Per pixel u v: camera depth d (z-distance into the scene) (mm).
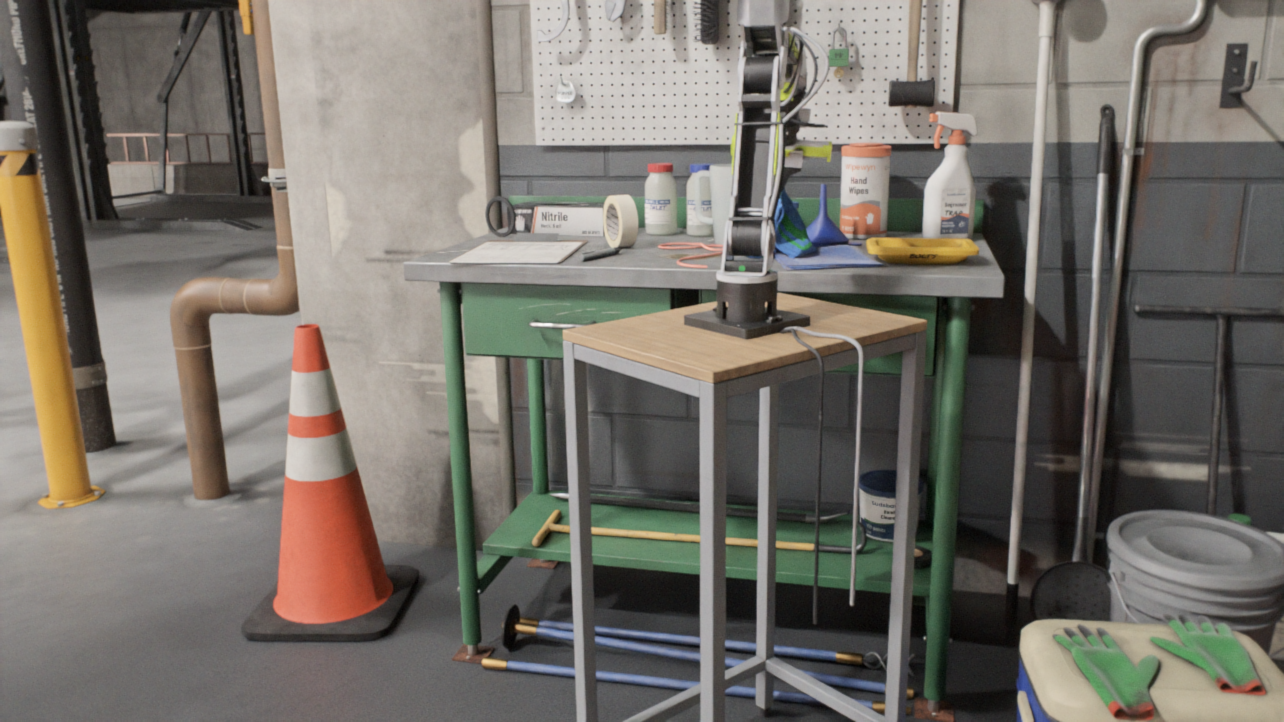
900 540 1700
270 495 3260
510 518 2536
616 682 2189
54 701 2153
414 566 2748
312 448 2367
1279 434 2292
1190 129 2184
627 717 2065
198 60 16774
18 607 2558
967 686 2153
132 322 5874
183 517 3098
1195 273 2252
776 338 1510
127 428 3956
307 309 2779
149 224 10217
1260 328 2248
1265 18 2101
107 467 3535
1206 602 1835
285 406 4208
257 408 4187
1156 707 1559
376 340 2751
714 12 2296
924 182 2341
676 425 2636
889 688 1776
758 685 2048
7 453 3694
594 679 1732
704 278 1901
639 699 2126
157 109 17181
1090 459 2251
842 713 1879
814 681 1943
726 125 2397
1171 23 2144
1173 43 2152
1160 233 2249
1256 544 1961
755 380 1388
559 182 2550
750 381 1382
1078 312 2331
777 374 1414
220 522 3056
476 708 2104
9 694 2181
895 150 2339
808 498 2599
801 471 2585
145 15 16803
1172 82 2170
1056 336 2355
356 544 2432
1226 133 2170
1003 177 2298
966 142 2299
